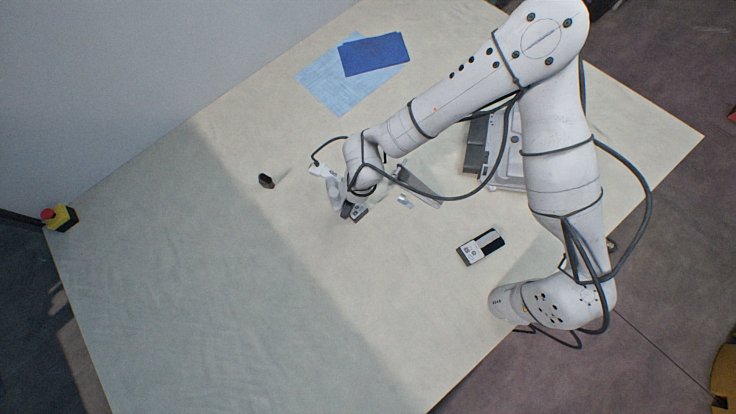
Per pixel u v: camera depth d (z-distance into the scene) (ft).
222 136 3.417
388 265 2.700
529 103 1.303
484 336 2.415
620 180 2.722
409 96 3.310
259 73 3.689
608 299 1.454
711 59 6.080
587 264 1.221
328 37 3.766
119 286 2.929
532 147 1.316
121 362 2.672
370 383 2.394
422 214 2.828
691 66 6.075
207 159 3.331
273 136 3.334
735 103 5.686
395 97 3.327
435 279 2.612
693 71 6.030
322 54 3.677
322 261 2.782
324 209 2.960
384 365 2.427
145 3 2.491
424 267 2.658
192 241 3.005
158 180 3.311
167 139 3.498
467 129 3.085
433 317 2.509
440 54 3.466
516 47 1.040
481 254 2.541
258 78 3.662
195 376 2.561
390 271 2.680
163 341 2.695
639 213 5.192
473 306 2.502
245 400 2.453
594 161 1.210
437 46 3.513
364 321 2.561
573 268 1.385
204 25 2.924
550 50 0.998
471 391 4.580
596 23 6.729
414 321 2.515
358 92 3.404
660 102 5.874
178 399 2.513
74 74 2.525
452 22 3.618
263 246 2.900
